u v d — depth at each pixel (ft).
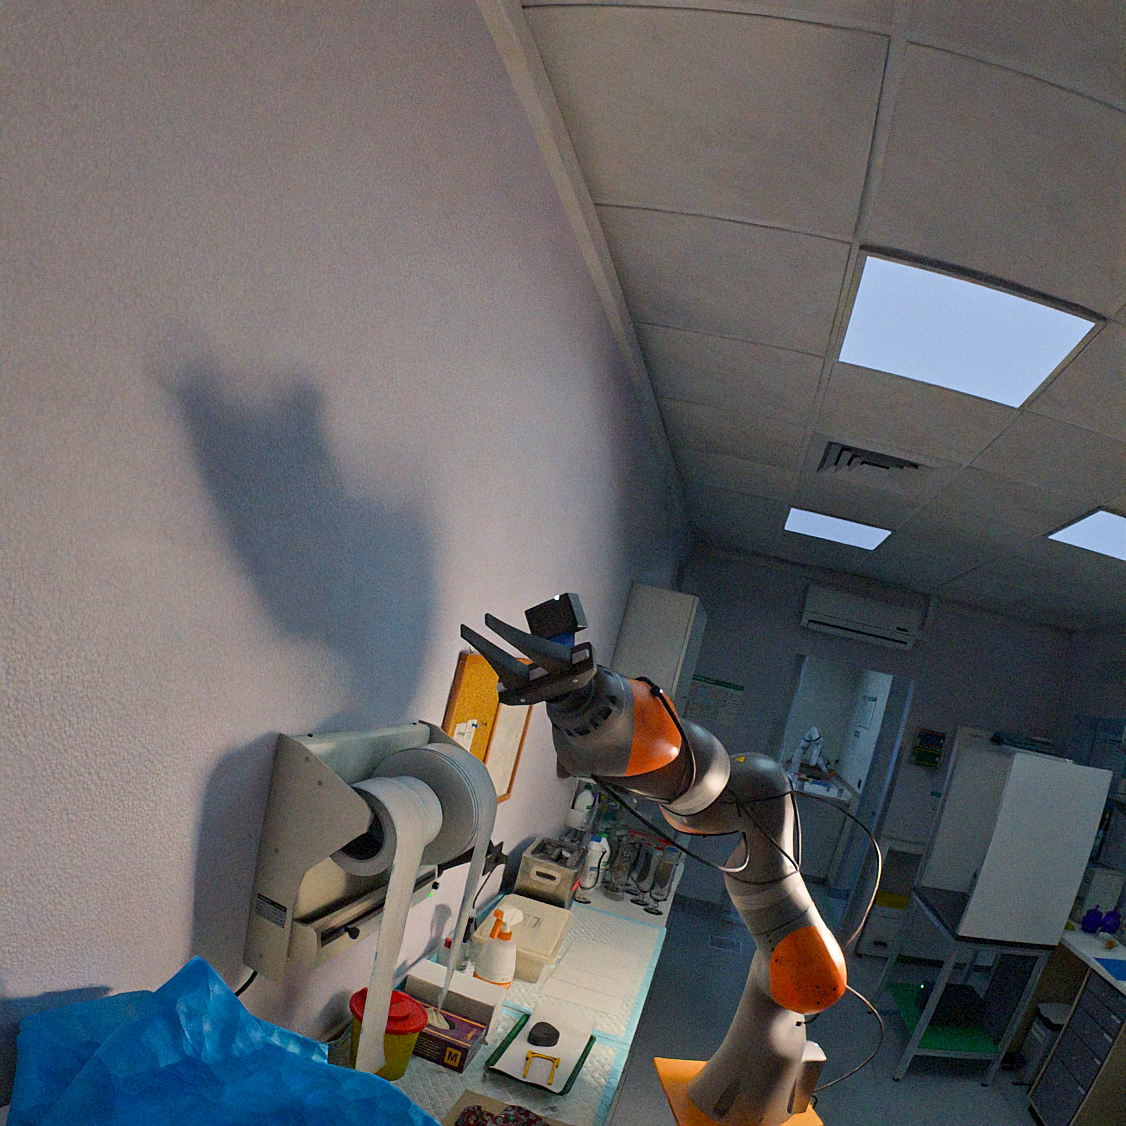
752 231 4.653
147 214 1.532
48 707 1.578
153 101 1.378
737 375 7.328
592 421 6.392
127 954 1.925
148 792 2.032
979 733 15.178
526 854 6.882
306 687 2.932
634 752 2.958
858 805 19.773
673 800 3.305
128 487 1.767
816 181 3.861
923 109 2.898
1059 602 12.924
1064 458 6.432
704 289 5.716
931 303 4.687
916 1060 9.286
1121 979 6.464
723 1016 10.716
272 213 2.016
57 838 1.622
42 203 1.191
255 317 2.110
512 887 7.268
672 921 15.352
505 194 3.595
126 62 1.229
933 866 11.698
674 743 3.076
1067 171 2.821
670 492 12.097
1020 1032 8.982
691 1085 3.965
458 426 3.827
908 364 5.762
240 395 2.150
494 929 5.022
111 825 1.859
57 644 1.593
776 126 3.472
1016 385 5.349
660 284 5.839
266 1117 1.217
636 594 10.285
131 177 1.426
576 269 5.009
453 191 3.075
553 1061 4.175
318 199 2.210
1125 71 1.954
